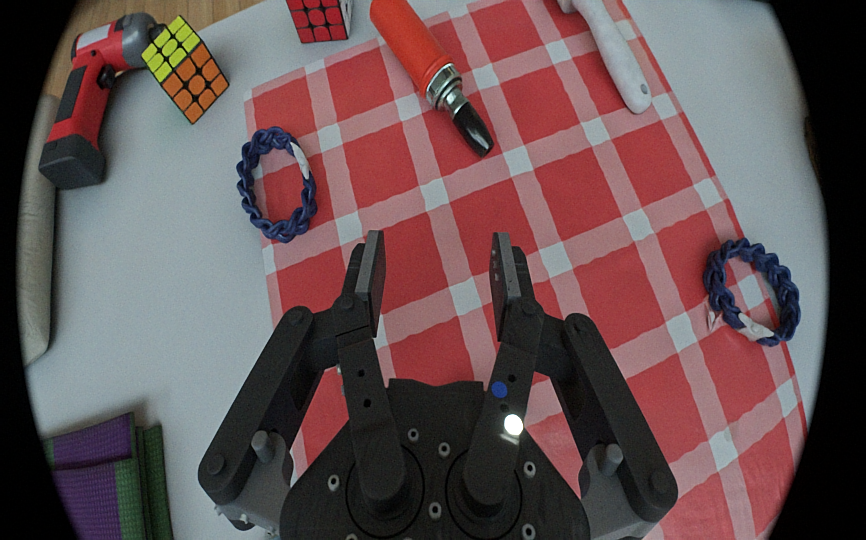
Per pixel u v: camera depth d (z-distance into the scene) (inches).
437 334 11.47
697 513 9.61
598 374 4.43
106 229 13.42
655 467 3.63
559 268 11.80
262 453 3.95
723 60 13.84
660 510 3.34
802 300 10.98
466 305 11.68
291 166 13.49
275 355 4.70
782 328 10.07
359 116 13.89
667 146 12.82
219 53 15.40
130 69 15.72
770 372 10.45
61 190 14.20
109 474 9.69
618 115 13.27
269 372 4.53
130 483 9.62
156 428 10.98
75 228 13.57
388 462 3.48
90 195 13.94
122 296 12.59
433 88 12.58
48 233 12.81
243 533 10.30
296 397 5.18
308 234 12.71
